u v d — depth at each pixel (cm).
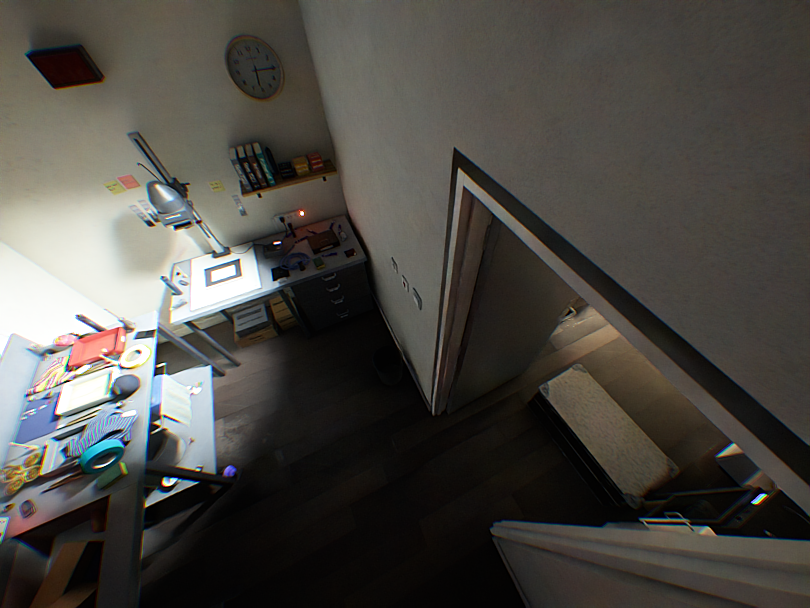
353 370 251.4
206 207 204.2
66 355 164.0
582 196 40.7
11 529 115.5
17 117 137.4
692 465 203.2
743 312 28.7
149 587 169.1
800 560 34.9
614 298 43.4
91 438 130.7
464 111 57.9
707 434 215.2
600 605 79.9
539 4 36.4
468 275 96.1
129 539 113.5
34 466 127.1
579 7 32.4
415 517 188.2
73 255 189.4
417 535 182.6
